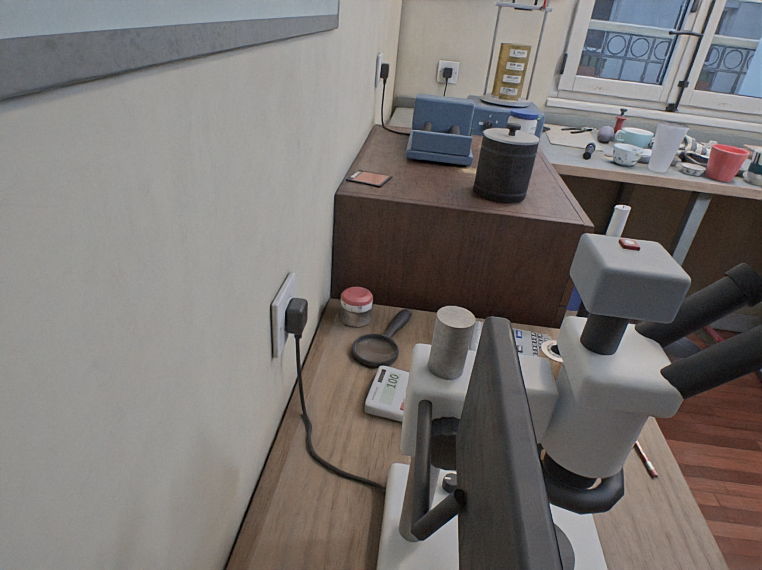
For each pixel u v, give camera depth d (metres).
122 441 0.294
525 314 1.022
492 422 0.240
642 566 0.566
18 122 0.186
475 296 1.014
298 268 0.715
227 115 0.387
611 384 0.363
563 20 1.867
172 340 0.344
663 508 0.638
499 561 0.191
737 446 1.749
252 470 0.605
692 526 0.617
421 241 0.965
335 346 0.881
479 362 0.300
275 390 0.672
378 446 0.692
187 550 0.421
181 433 0.379
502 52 1.573
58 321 0.225
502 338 0.284
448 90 2.047
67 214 0.221
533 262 0.960
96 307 0.252
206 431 0.432
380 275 1.015
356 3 0.897
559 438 0.424
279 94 0.513
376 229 0.964
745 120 2.003
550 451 0.436
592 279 0.346
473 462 0.275
